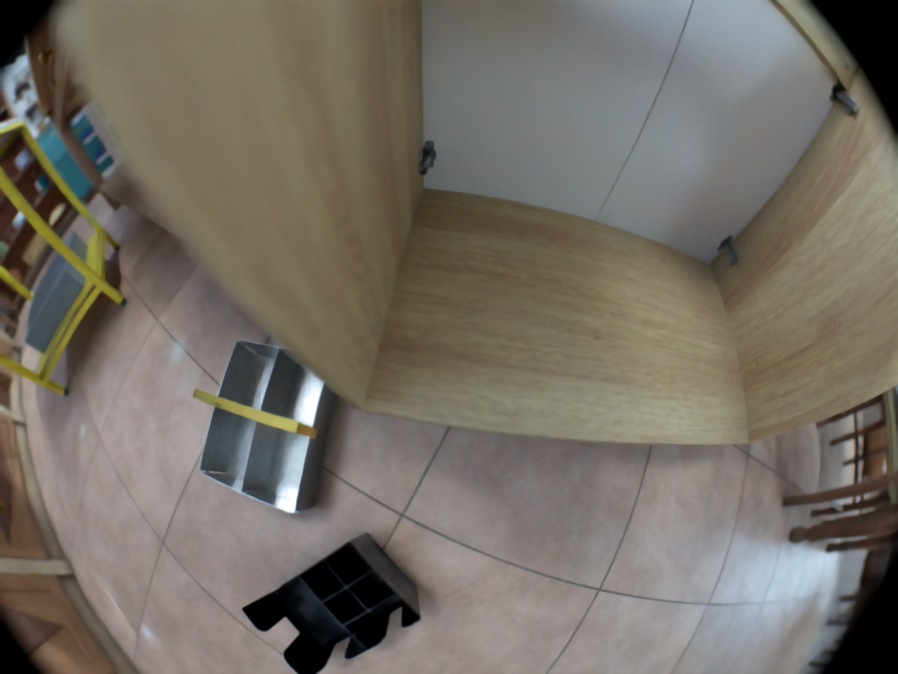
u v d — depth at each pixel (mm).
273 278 141
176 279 619
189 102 52
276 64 82
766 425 294
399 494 436
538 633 323
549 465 453
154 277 628
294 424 344
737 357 409
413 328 426
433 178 535
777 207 256
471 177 518
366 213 265
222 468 422
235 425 466
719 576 305
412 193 460
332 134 159
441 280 460
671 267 496
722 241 438
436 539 406
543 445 468
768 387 307
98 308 592
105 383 485
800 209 193
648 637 278
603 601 337
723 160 282
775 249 285
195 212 77
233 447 452
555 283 463
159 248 681
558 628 324
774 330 302
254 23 55
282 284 151
